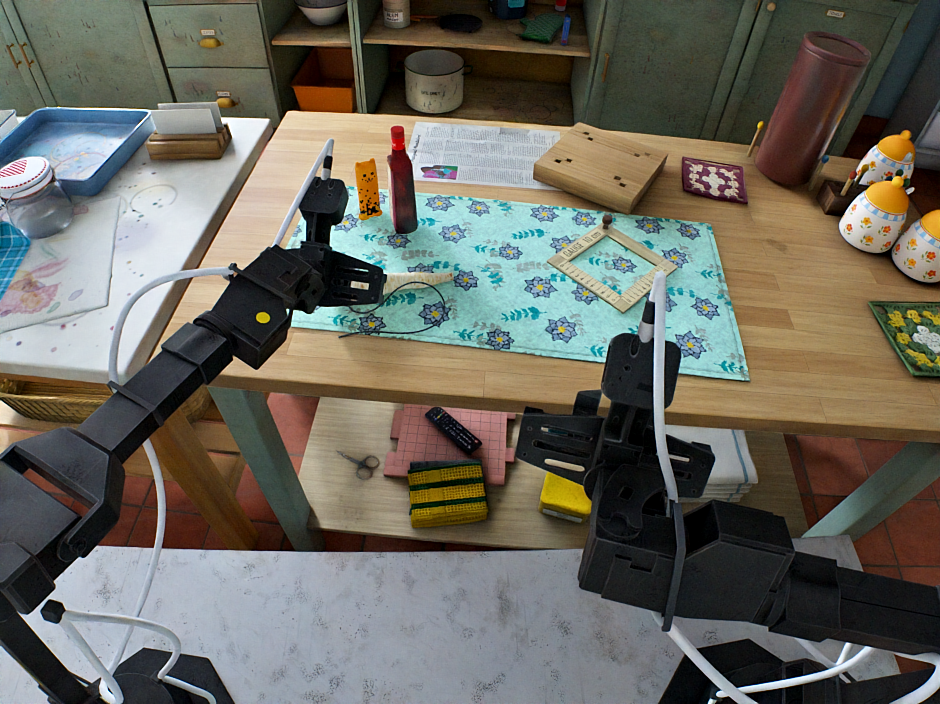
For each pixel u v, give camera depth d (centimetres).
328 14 231.7
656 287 37.2
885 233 93.5
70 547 36.1
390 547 147.7
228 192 106.7
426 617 73.1
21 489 37.2
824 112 96.9
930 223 88.4
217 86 239.7
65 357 80.2
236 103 245.4
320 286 60.7
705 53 214.8
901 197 90.6
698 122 237.2
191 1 211.9
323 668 68.6
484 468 137.2
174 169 110.5
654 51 216.5
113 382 44.3
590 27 229.3
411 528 128.5
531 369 78.9
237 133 119.2
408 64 261.6
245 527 138.2
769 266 94.2
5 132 117.3
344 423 145.3
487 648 70.9
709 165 112.1
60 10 215.0
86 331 83.4
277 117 250.0
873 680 47.6
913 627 31.7
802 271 93.8
